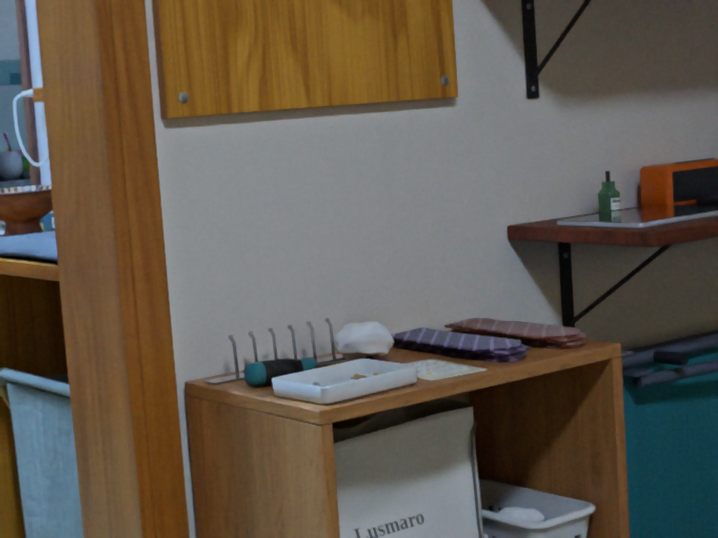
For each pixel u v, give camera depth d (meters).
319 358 2.036
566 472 2.097
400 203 2.166
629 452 2.305
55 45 1.947
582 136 2.383
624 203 2.449
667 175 2.374
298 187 2.057
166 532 1.944
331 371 1.866
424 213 2.194
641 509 2.328
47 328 2.610
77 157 1.935
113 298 1.904
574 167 2.375
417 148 2.180
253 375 1.858
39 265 2.208
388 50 2.116
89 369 1.984
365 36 2.090
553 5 2.330
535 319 2.341
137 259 1.899
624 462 2.023
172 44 1.906
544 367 1.923
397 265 2.169
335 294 2.104
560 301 2.372
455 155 2.224
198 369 1.975
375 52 2.102
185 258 1.955
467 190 2.242
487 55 2.253
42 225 2.973
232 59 1.961
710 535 2.433
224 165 1.983
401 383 1.805
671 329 2.534
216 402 1.890
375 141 2.133
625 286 2.460
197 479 1.953
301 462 1.752
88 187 1.921
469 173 2.243
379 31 2.105
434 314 2.216
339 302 2.109
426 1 2.153
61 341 2.628
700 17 2.540
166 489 1.941
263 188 2.022
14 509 2.589
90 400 1.993
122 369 1.909
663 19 2.484
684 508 2.390
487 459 2.229
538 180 2.329
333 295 2.102
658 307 2.512
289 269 2.055
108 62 1.860
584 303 2.404
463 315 2.250
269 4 1.992
